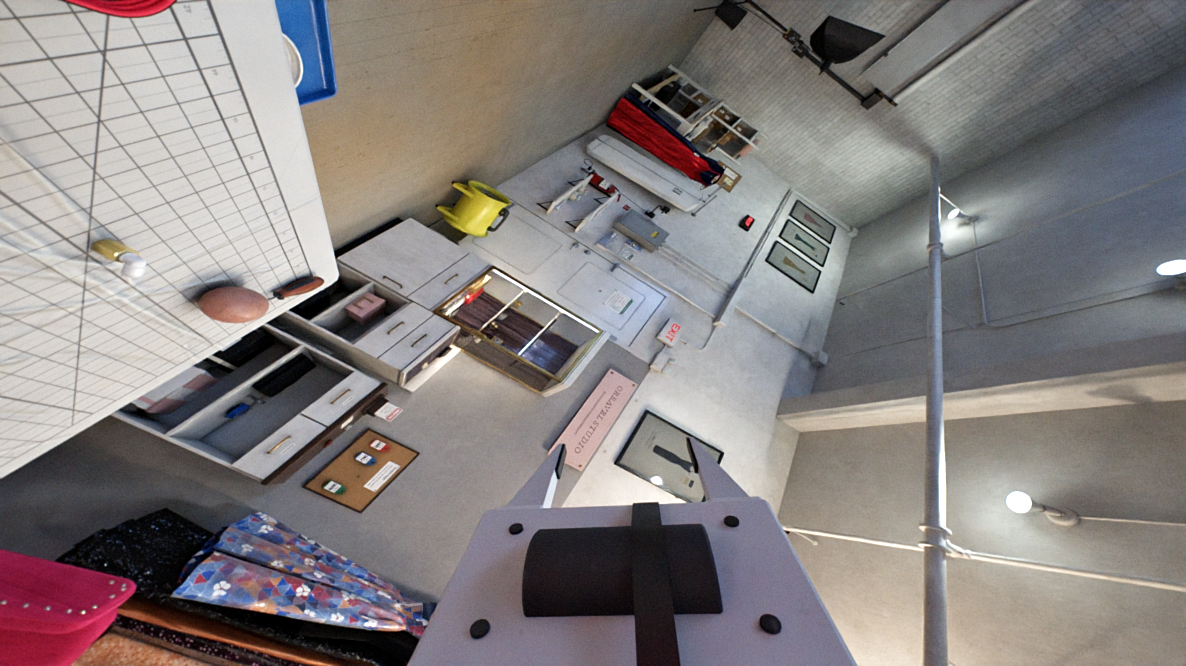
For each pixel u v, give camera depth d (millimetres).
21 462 472
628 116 4667
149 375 527
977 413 2782
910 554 2475
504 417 2831
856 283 5369
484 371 2920
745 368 4097
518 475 2695
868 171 5886
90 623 1118
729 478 216
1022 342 2984
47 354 383
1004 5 4015
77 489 1849
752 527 161
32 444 462
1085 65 4212
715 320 4205
